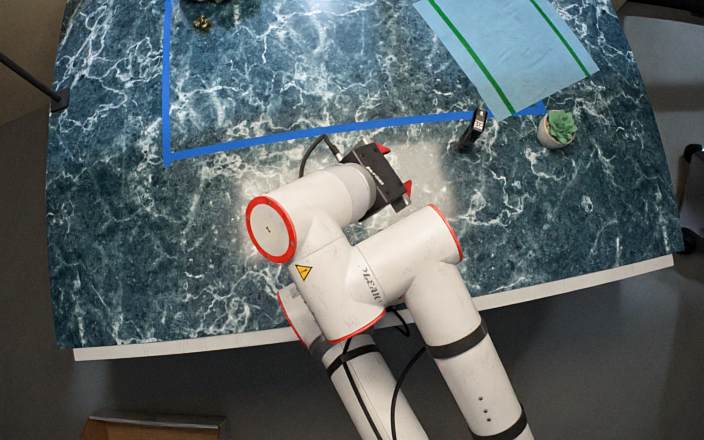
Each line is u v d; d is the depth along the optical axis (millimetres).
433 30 1022
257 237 530
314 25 1025
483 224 973
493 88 1004
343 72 1010
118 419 1587
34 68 1539
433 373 1749
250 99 1004
